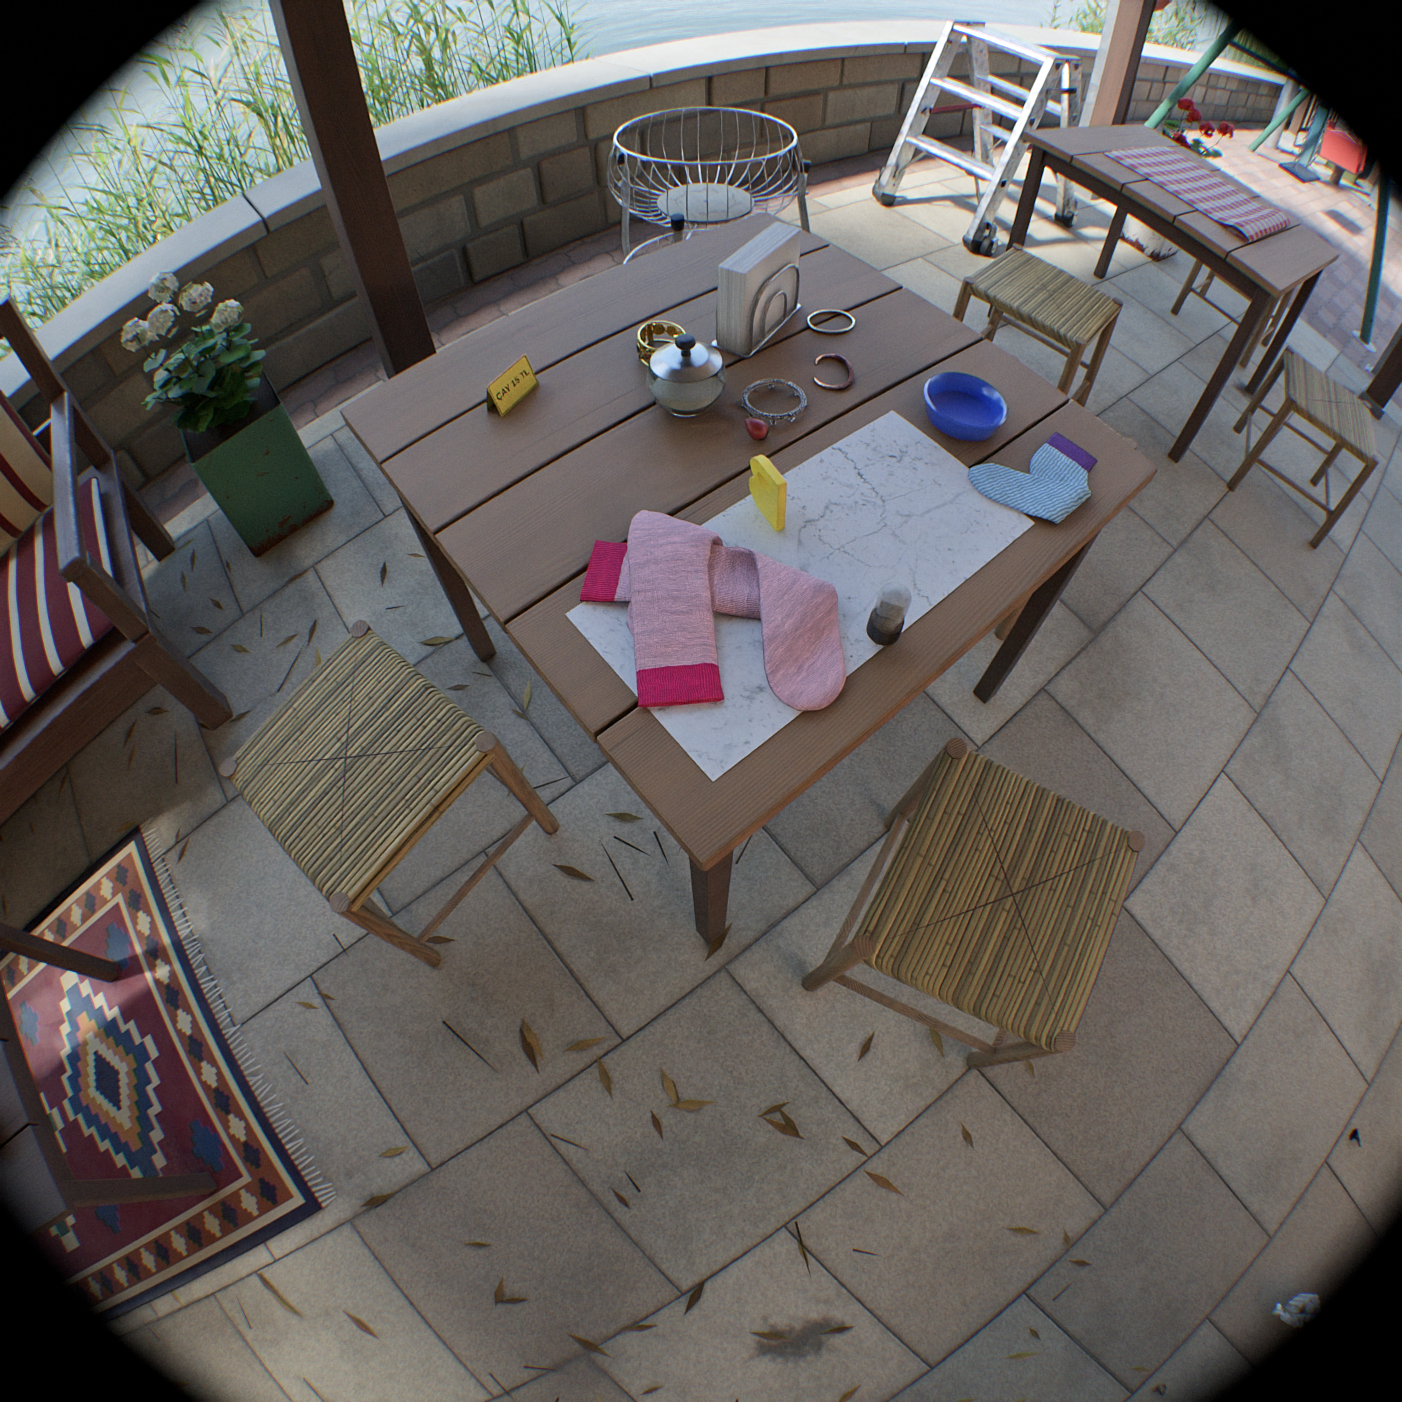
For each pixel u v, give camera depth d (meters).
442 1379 0.835
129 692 1.139
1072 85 1.653
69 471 0.964
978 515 0.773
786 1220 0.993
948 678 1.412
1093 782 1.313
